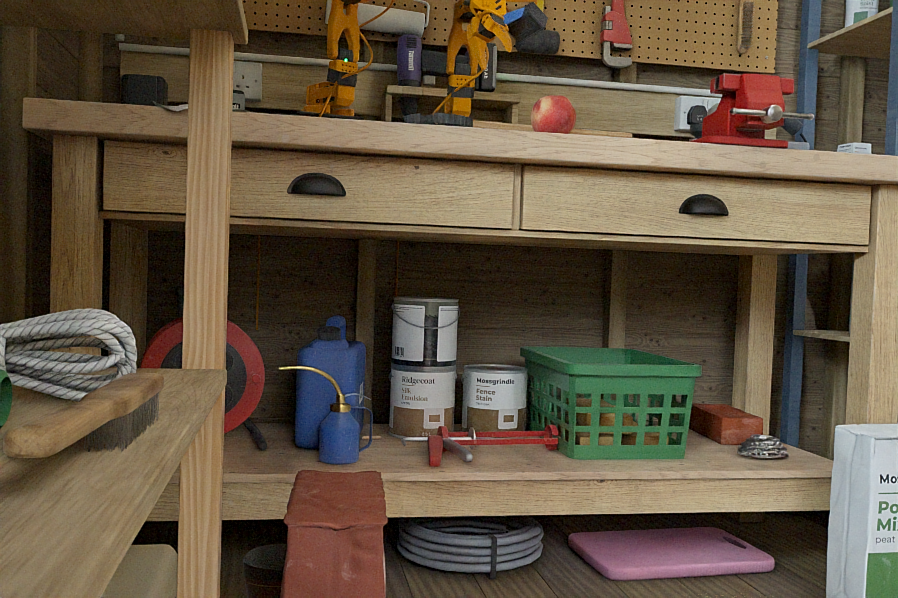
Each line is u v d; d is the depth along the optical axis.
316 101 1.731
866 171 1.649
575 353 2.115
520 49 2.087
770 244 1.696
